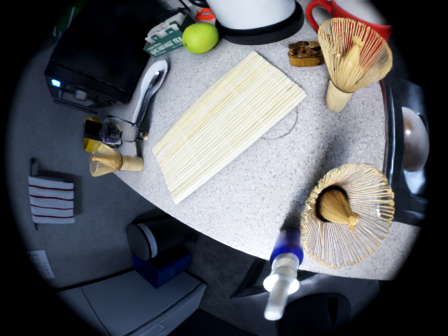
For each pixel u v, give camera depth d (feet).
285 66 0.597
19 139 0.846
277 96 0.577
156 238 2.934
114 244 2.804
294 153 0.552
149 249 2.632
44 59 0.879
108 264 2.562
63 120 1.569
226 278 3.449
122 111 1.250
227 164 0.678
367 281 0.501
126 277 2.744
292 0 0.414
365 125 0.405
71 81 0.633
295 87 0.538
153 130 0.950
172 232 3.429
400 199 0.271
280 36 0.580
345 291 0.584
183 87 0.876
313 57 0.467
